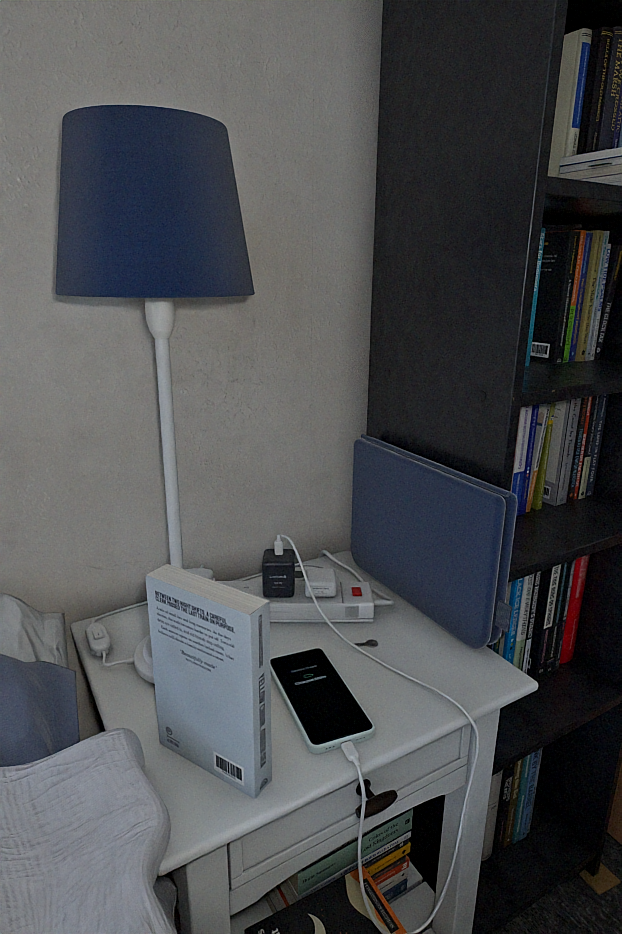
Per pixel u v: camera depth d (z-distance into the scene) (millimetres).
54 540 782
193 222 517
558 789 1237
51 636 714
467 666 726
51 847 463
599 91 816
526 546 856
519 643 1028
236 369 849
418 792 688
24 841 461
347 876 797
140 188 497
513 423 703
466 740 708
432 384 803
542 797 1279
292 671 698
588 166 766
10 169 650
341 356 935
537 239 643
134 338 766
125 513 822
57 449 754
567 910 1133
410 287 812
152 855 465
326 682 680
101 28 658
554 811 1255
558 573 1041
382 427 915
